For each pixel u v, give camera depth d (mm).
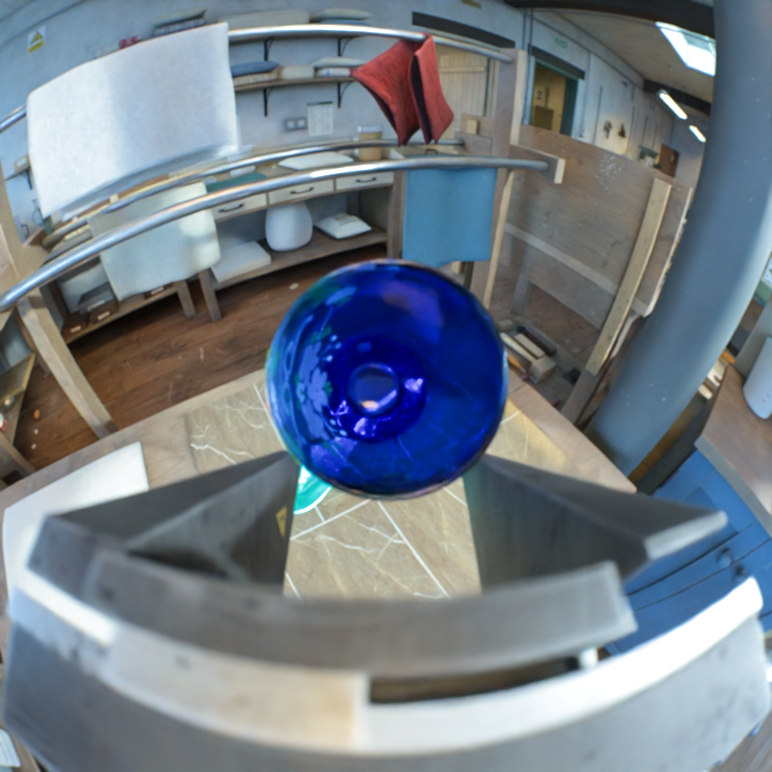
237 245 2543
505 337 1625
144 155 375
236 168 647
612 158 649
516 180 962
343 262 2636
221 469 80
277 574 86
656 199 589
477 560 99
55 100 202
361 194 2793
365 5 1550
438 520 338
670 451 718
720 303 228
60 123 238
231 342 1936
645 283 736
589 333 2100
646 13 901
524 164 678
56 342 483
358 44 1823
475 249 754
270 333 1995
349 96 2150
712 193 189
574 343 2012
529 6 1753
